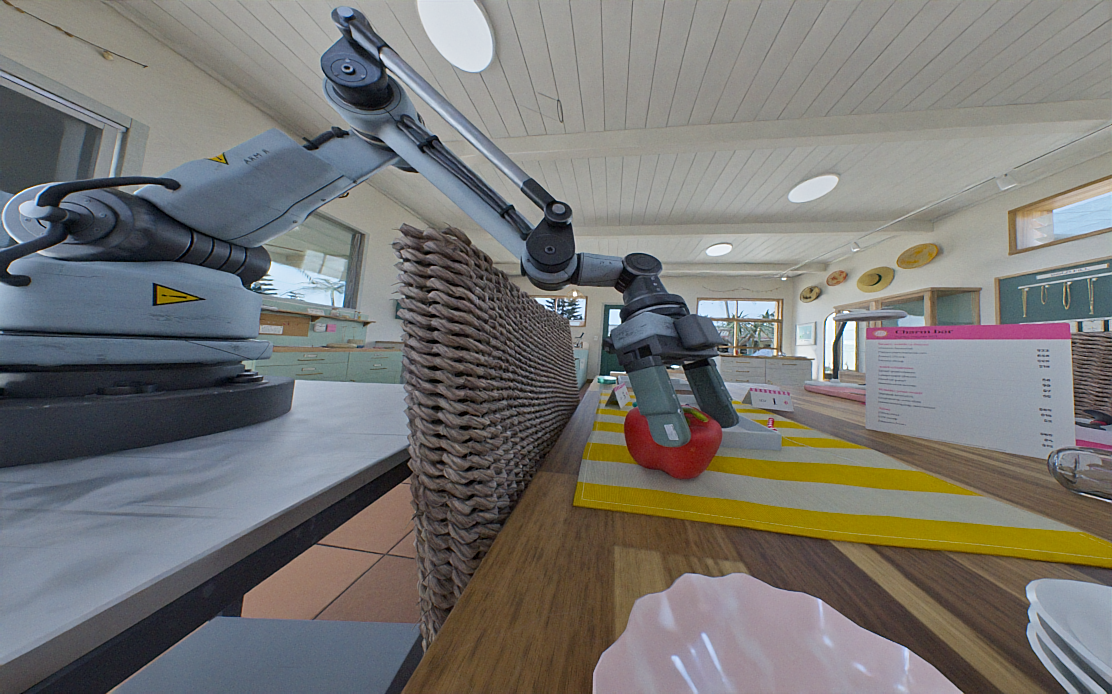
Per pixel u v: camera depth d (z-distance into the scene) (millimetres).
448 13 1001
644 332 181
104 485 115
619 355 202
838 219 2446
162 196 172
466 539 134
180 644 305
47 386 147
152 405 156
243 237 205
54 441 134
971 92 1260
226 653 298
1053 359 258
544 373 360
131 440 151
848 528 137
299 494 114
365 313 2198
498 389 193
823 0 958
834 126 1404
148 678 274
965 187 1935
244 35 1144
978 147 1576
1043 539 134
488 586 97
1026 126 1308
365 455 155
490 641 79
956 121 1333
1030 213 1873
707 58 1161
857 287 3076
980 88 1240
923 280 2432
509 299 255
